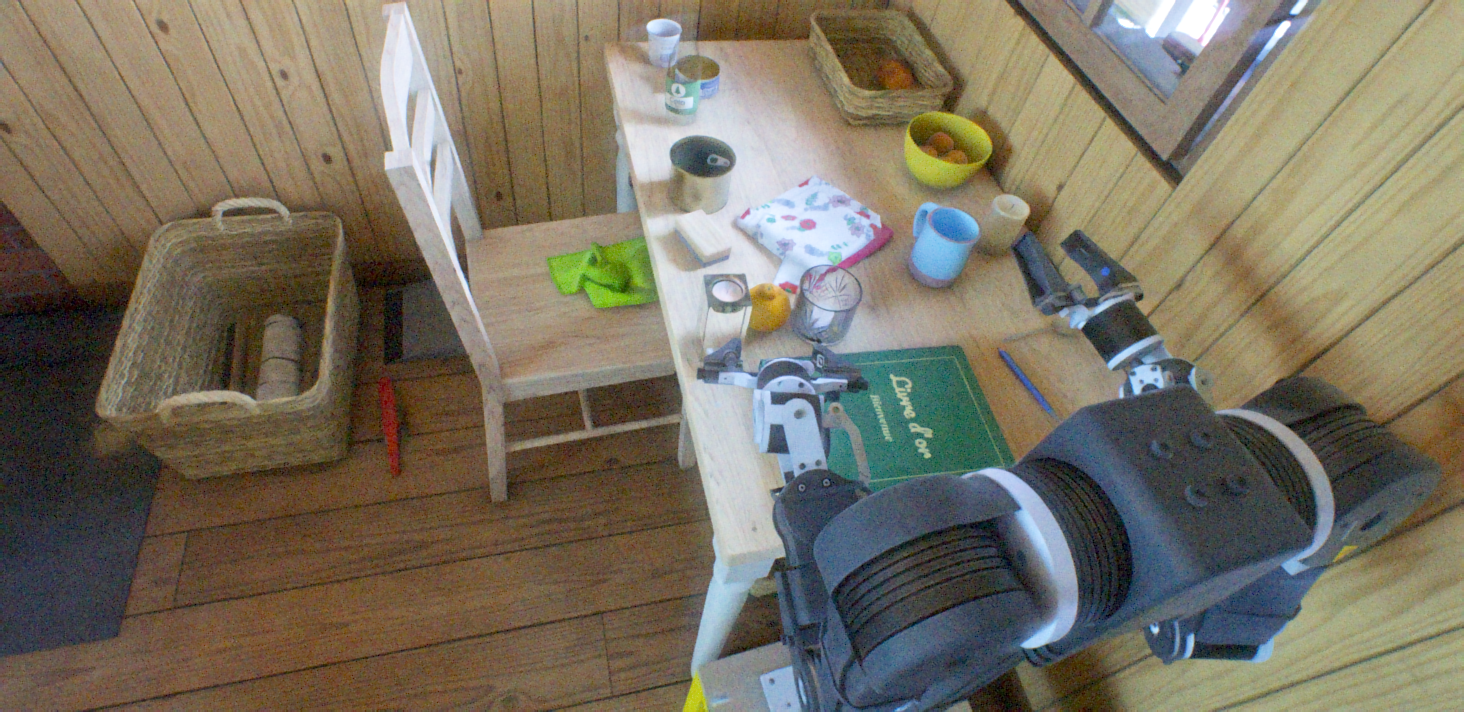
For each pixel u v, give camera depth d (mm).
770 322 1027
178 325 1845
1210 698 1019
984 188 1336
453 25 1496
